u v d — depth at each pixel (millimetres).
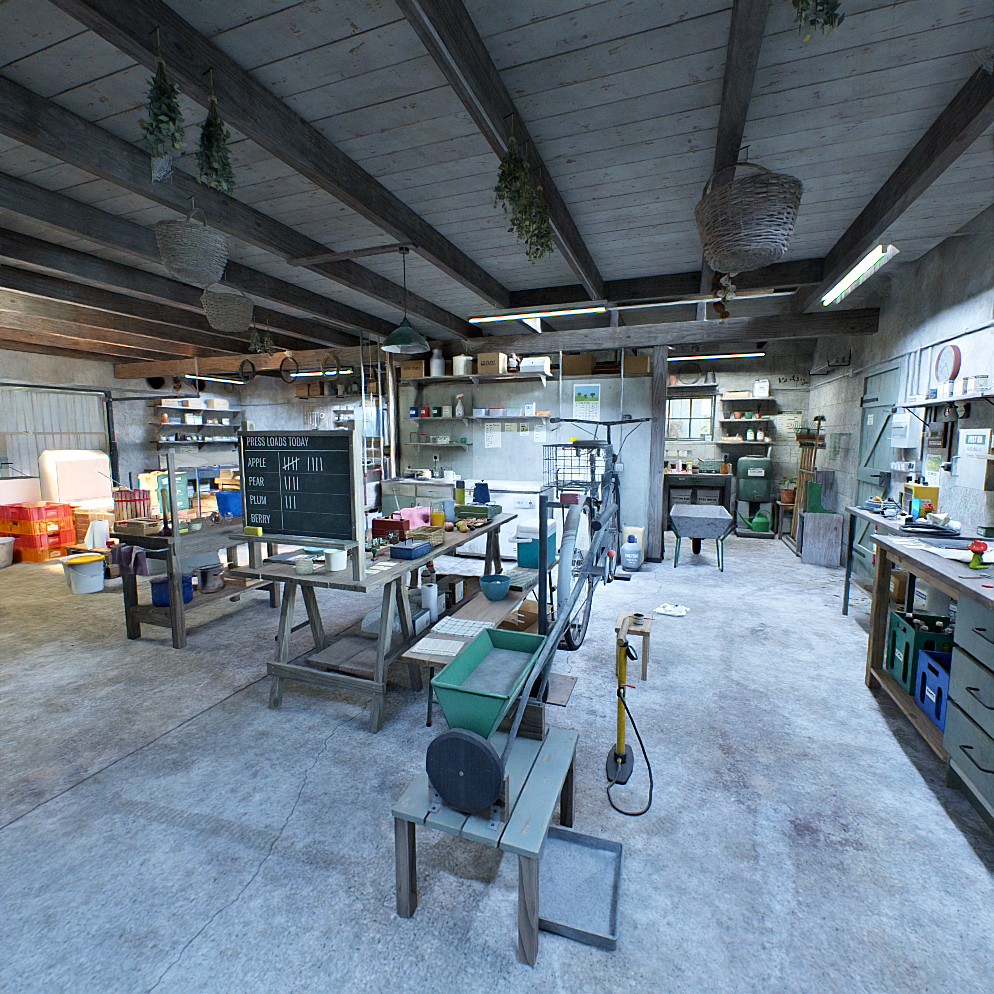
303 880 1566
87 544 4886
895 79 1878
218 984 1270
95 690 2736
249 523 2352
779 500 6868
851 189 2721
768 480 6848
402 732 2345
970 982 1272
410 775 2048
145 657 3142
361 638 2789
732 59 1535
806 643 3336
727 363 7216
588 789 1966
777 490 7161
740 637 3436
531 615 3402
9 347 6645
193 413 9347
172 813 1845
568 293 4444
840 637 3434
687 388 7436
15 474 7020
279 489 2267
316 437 2166
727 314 3290
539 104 2016
